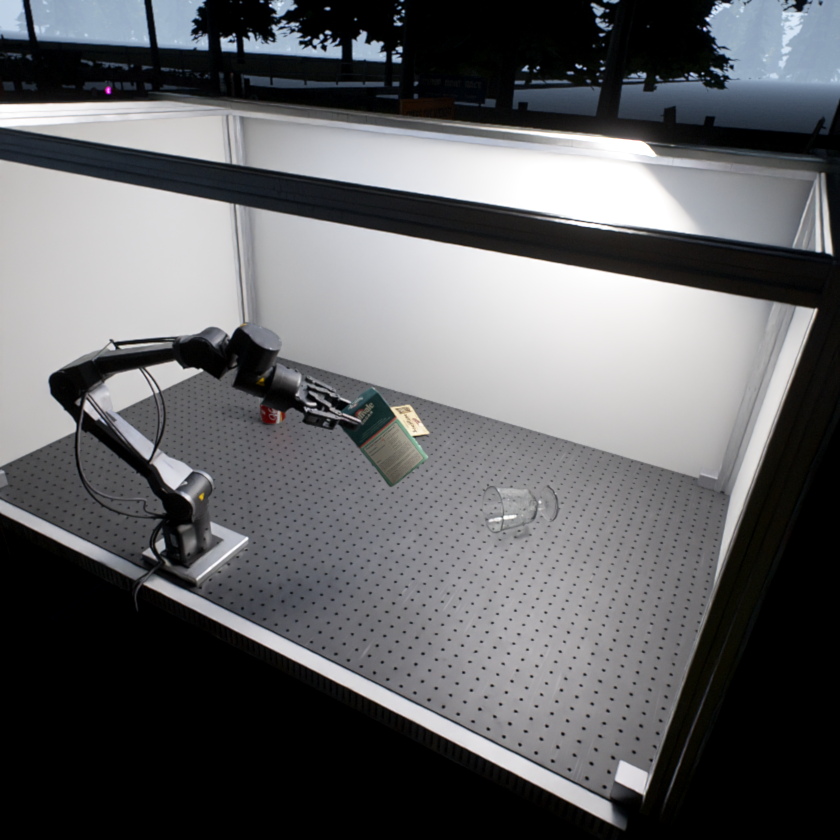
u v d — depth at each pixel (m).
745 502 0.681
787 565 2.446
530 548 1.378
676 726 0.811
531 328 1.700
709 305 1.475
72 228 1.536
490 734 0.994
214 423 1.763
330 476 1.572
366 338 1.965
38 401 1.577
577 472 1.646
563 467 1.663
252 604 1.199
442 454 1.686
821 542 2.560
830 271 0.544
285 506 1.460
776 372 1.346
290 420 1.799
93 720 1.750
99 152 0.878
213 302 2.003
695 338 1.518
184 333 1.932
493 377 1.813
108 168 0.891
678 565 1.356
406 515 1.454
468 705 1.036
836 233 0.645
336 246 1.882
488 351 1.787
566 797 0.919
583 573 1.319
